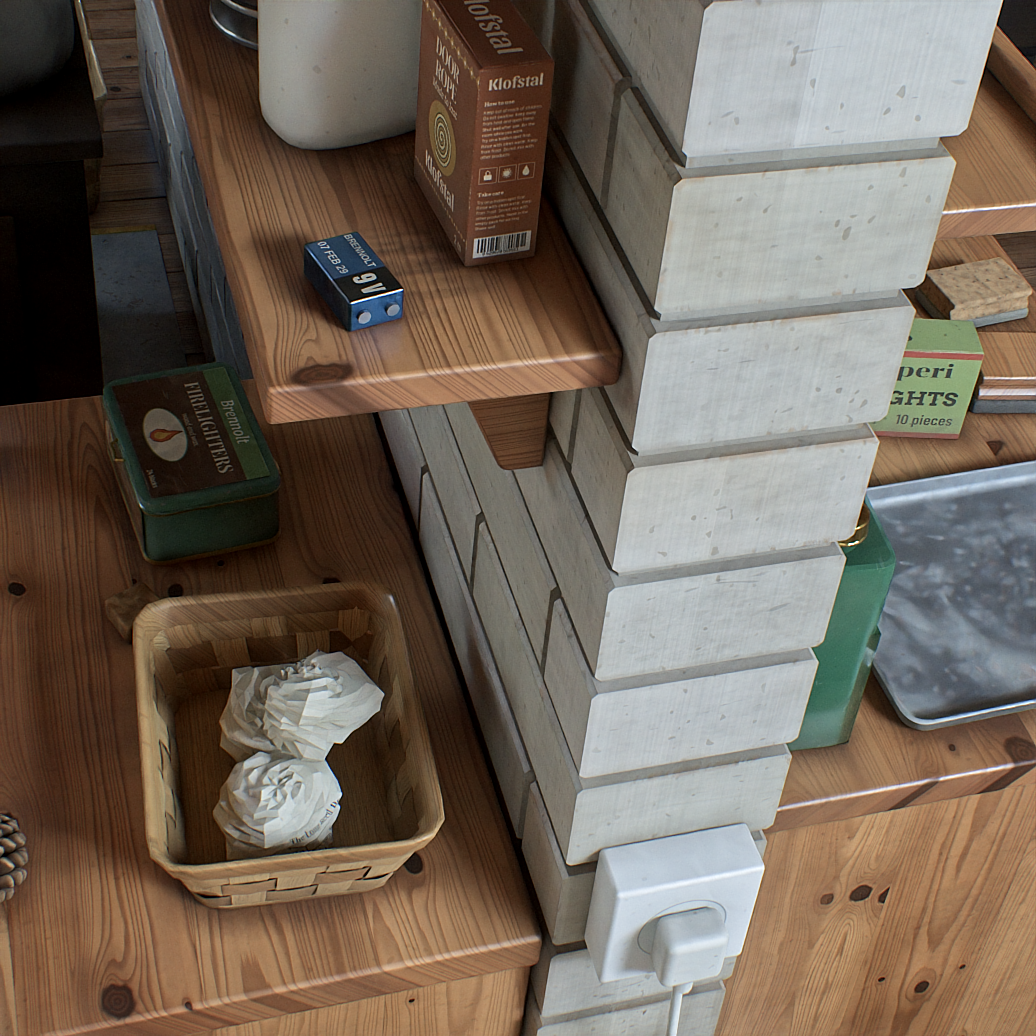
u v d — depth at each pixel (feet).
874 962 4.184
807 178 2.409
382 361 2.543
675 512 2.767
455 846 3.595
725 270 2.475
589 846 3.288
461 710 3.844
